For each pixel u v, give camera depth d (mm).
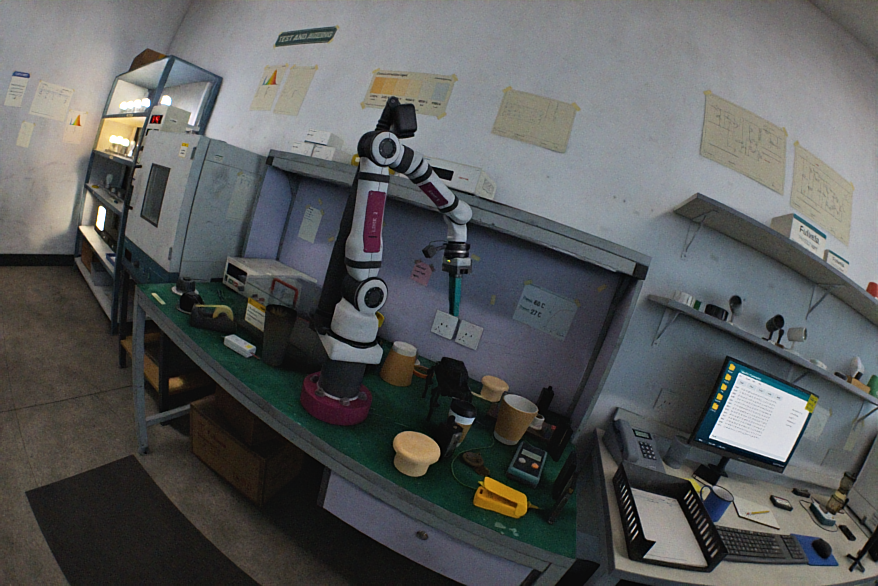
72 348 1324
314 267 1528
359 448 678
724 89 946
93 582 407
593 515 1107
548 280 1190
